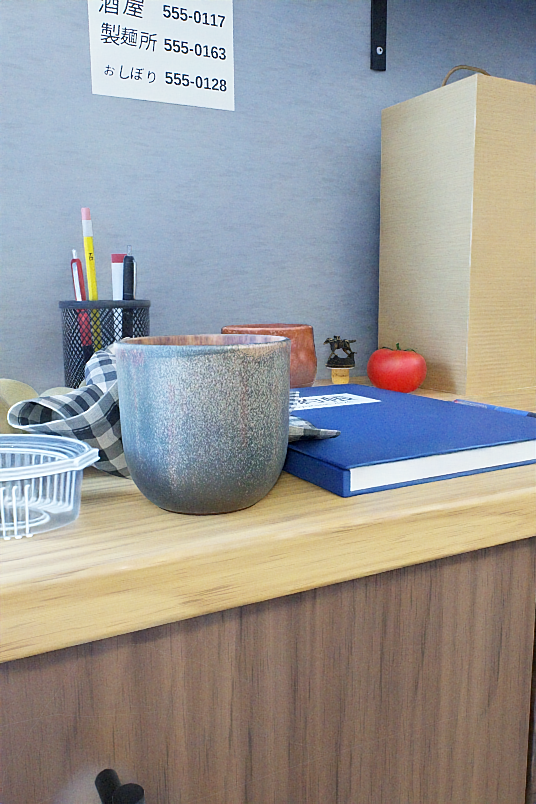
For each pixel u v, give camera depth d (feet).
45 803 0.906
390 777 1.191
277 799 1.083
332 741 1.119
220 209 2.406
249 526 0.993
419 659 1.184
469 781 1.287
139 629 0.884
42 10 2.060
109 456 1.143
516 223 2.213
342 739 1.128
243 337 1.196
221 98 2.348
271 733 1.060
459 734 1.256
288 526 0.991
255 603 1.014
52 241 2.163
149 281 2.325
